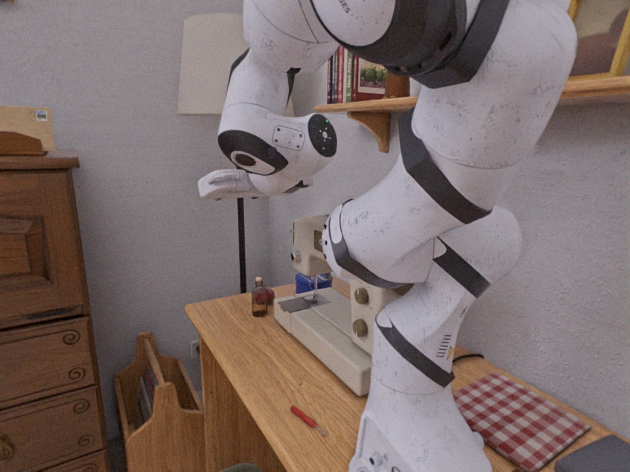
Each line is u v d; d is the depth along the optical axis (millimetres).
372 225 461
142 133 1494
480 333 902
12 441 1083
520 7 280
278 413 702
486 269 495
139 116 1477
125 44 1407
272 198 1778
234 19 1154
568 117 694
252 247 1824
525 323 806
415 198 405
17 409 1076
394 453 531
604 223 665
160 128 1521
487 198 381
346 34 271
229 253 1773
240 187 752
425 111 345
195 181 1630
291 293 1221
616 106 633
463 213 395
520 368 828
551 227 740
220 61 1162
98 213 1477
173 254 1649
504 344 853
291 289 1252
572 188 701
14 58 1267
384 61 284
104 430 1209
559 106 704
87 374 1142
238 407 1254
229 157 620
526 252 787
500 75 285
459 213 395
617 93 498
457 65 278
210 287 1762
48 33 1296
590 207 681
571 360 738
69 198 1027
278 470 1395
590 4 587
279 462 1390
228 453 1273
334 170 1330
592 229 682
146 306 1639
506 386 772
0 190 954
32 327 1054
